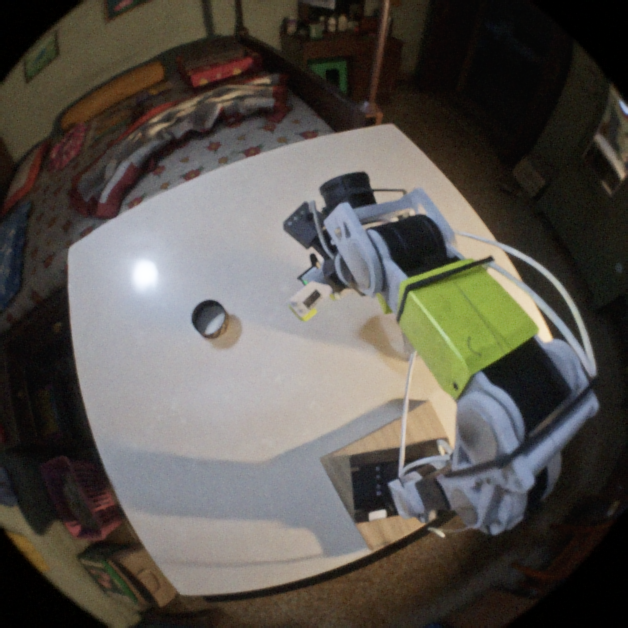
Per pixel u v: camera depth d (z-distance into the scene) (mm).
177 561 360
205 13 1044
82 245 614
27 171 908
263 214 633
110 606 345
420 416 466
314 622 749
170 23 994
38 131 1039
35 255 794
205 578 349
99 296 561
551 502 922
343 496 417
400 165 701
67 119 1015
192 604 756
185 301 559
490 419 111
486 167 1792
